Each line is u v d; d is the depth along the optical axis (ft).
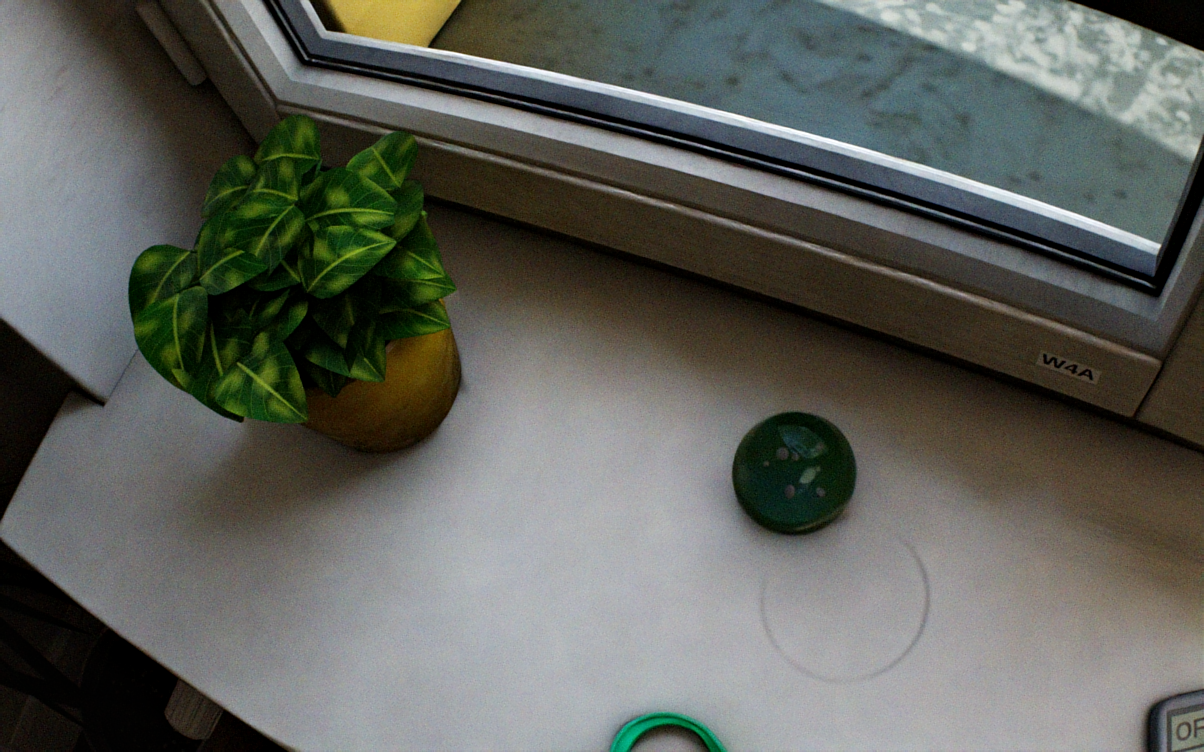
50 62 1.890
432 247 1.759
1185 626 1.617
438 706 1.870
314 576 2.042
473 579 1.970
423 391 1.954
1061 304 1.552
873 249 1.674
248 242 1.700
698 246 1.891
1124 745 1.554
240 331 1.660
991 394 1.911
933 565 1.793
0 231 1.921
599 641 1.865
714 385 2.046
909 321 1.770
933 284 1.645
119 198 2.229
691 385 2.057
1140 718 1.567
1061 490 1.795
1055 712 1.619
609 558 1.933
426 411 2.026
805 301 1.886
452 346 2.054
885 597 1.787
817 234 1.711
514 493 2.033
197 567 2.108
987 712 1.651
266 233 1.697
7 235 1.944
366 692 1.910
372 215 1.738
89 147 2.088
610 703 1.809
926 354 1.992
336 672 1.940
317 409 1.844
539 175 1.925
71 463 2.312
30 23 1.793
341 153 2.228
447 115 1.987
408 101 2.027
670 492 1.966
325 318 1.725
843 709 1.715
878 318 1.814
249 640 2.007
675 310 2.140
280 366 1.617
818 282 1.804
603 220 1.969
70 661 4.736
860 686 1.726
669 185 1.812
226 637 2.021
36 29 1.815
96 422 2.348
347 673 1.935
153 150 2.278
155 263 1.779
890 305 1.754
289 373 1.615
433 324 1.811
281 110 2.167
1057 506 1.784
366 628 1.969
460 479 2.072
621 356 2.119
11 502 2.305
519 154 1.927
